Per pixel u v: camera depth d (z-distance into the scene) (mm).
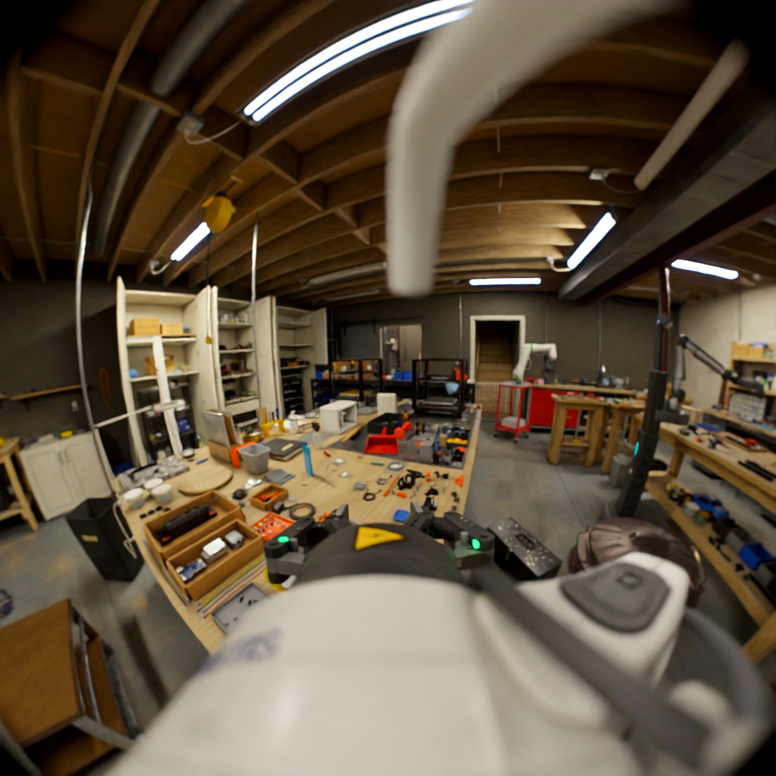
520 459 2847
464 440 1568
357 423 2138
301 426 2049
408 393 3678
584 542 673
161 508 764
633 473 1110
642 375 3054
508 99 587
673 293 2120
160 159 639
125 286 1956
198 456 1351
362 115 856
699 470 1627
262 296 4153
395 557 63
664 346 1402
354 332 5502
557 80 426
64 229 821
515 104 585
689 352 2283
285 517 839
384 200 1749
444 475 1126
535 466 2611
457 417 2109
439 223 1957
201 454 1386
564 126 694
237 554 566
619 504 1230
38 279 948
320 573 58
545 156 865
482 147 1009
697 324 2015
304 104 650
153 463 1086
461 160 1093
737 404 1244
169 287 2531
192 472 1081
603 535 615
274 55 400
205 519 742
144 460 1942
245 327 3603
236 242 2121
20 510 709
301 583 57
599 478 2095
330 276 3032
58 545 834
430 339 4829
